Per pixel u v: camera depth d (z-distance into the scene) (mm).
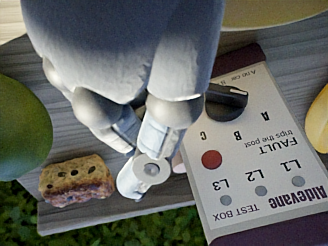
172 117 103
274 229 163
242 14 126
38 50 103
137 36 81
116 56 84
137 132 124
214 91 192
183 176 410
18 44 187
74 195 307
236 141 192
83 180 296
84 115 98
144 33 81
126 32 80
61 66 95
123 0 76
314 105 295
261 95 203
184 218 1196
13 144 172
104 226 1151
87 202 388
